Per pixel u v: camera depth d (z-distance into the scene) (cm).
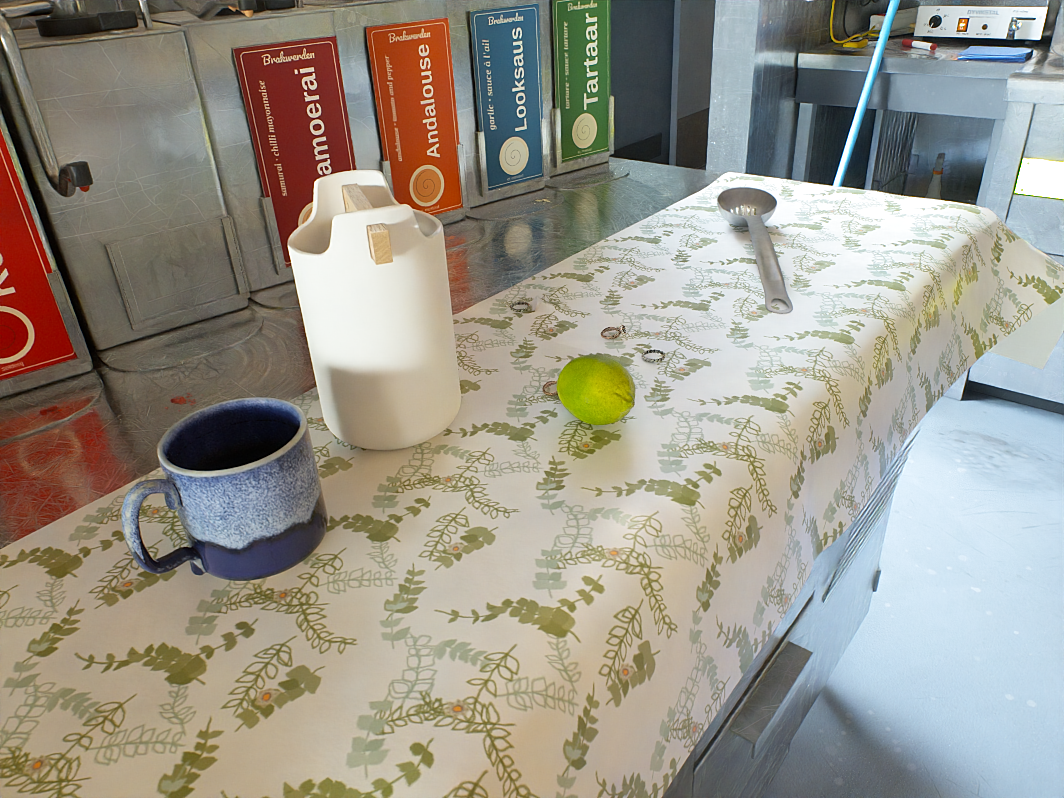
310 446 53.3
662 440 64.4
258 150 89.8
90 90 75.0
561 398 66.5
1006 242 106.4
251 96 87.2
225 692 45.4
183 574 54.1
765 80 227.0
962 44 236.4
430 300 60.4
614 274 96.2
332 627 49.3
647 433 65.5
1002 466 209.7
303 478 52.2
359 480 62.5
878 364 78.2
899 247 98.0
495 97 115.5
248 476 48.9
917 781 135.7
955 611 167.7
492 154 118.8
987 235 104.6
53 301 75.2
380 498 60.4
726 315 84.7
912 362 85.4
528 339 81.9
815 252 99.1
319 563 54.4
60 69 73.0
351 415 63.0
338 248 55.8
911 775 136.7
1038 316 118.0
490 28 111.0
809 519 69.1
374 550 55.2
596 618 48.9
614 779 47.7
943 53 224.2
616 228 110.7
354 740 41.8
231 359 81.8
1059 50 208.5
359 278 56.9
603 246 104.5
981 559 180.6
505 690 44.1
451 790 39.0
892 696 150.5
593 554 53.2
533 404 71.0
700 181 128.2
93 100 75.5
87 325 82.7
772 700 94.3
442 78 105.0
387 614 49.9
